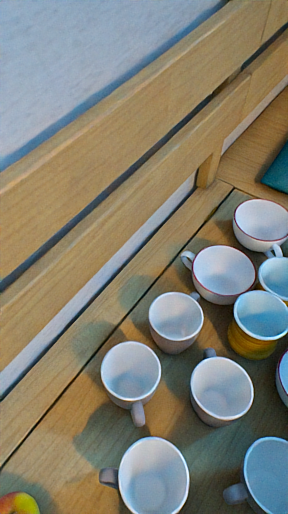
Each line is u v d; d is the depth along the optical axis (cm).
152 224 84.8
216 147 78.1
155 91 50.3
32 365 70.1
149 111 51.3
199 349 69.3
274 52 79.9
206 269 76.8
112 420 62.4
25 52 39.0
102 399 64.1
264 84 83.8
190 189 93.9
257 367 67.8
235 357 68.7
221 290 75.6
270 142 102.6
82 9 42.4
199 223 86.2
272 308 66.3
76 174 44.7
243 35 64.1
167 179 66.0
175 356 68.5
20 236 41.8
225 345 69.9
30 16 37.8
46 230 45.0
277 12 71.1
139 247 84.8
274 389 65.8
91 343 69.5
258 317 70.2
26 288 47.4
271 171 91.8
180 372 66.9
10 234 40.4
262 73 79.6
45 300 52.0
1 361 50.4
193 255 74.5
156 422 62.3
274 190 92.5
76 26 42.7
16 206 39.2
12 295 46.7
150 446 54.7
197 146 69.9
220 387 63.5
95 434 61.2
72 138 41.5
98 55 47.3
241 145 101.7
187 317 68.5
